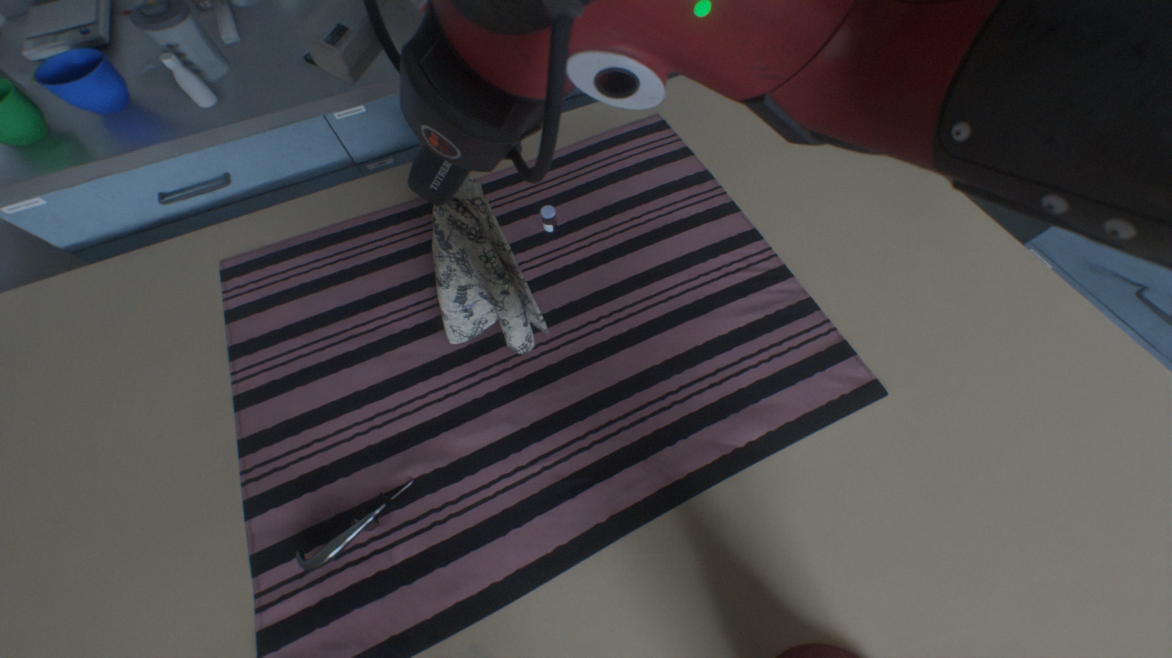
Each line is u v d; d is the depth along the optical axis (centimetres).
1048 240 101.3
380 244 82.3
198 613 55.3
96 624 54.8
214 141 80.6
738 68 16.8
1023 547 58.5
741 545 58.7
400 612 55.2
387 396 68.4
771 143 94.9
